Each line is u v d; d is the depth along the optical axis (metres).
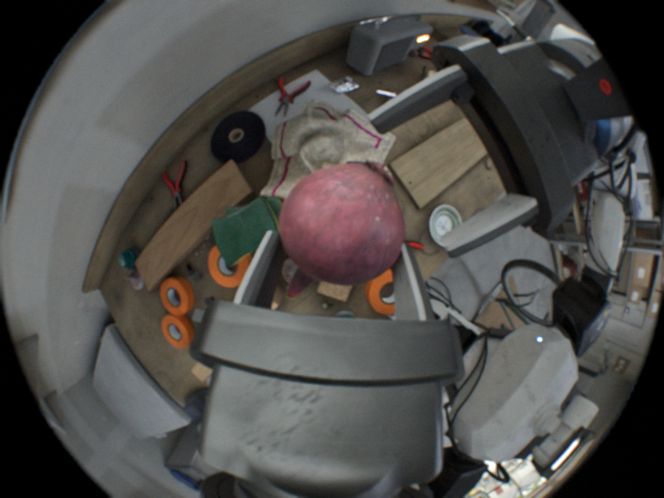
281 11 0.198
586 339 0.109
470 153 0.422
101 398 0.421
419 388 0.052
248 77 0.332
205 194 0.366
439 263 0.452
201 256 0.411
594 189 0.120
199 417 0.359
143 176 0.327
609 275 0.087
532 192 0.067
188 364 0.423
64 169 0.096
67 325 0.226
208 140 0.392
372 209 0.089
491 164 0.435
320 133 0.371
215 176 0.365
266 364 0.055
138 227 0.388
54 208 0.103
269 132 0.402
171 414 0.469
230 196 0.371
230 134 0.382
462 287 1.434
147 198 0.386
